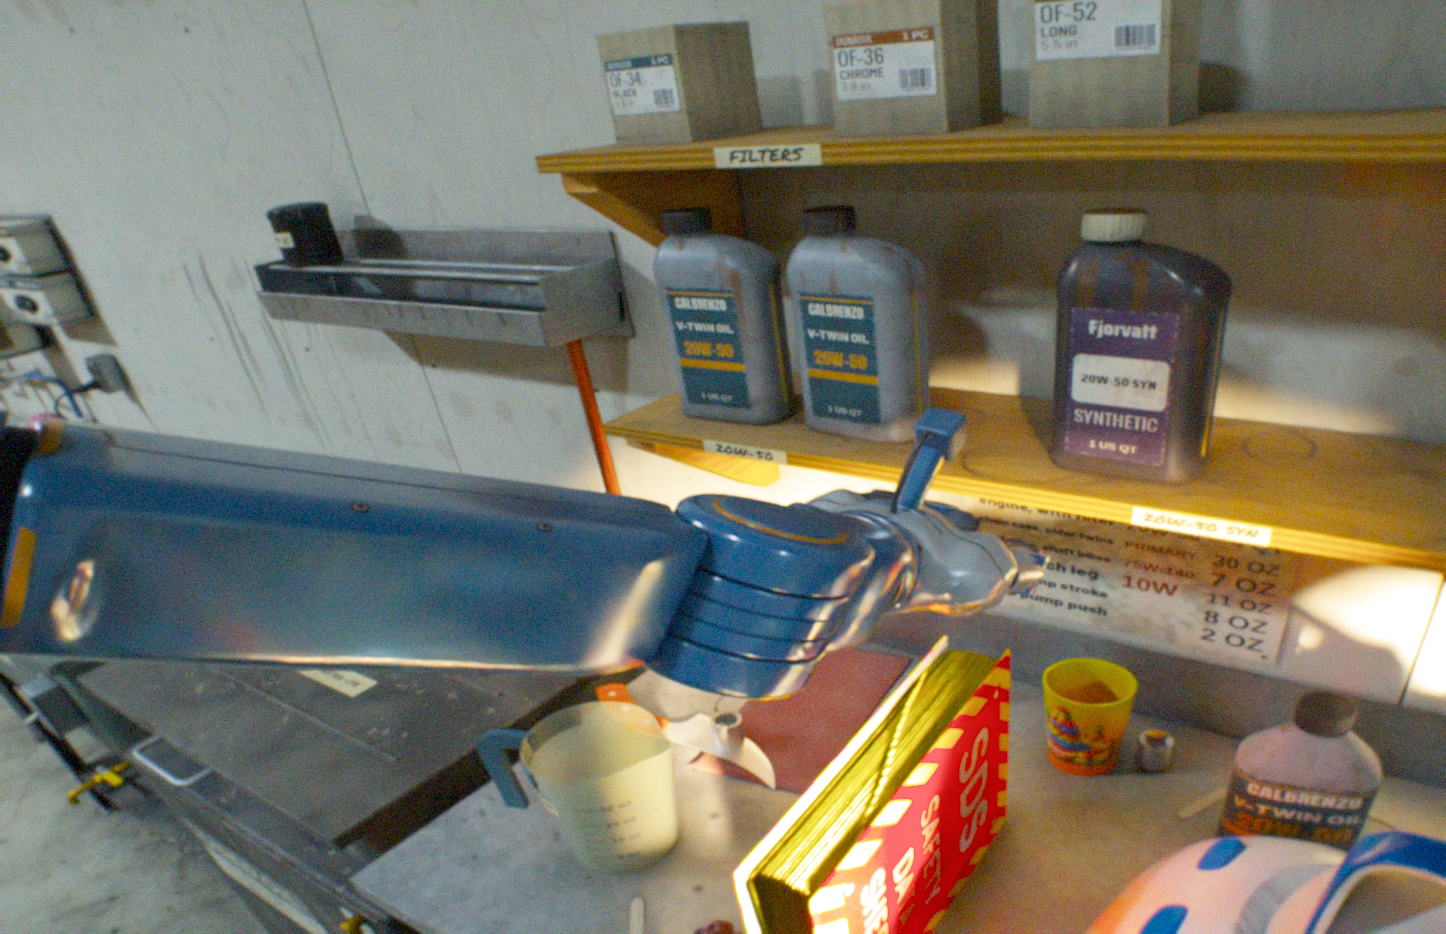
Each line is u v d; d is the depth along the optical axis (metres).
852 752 0.699
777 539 0.305
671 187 0.873
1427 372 0.706
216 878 1.763
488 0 0.983
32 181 1.813
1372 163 0.651
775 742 1.040
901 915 0.709
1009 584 0.448
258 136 1.329
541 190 1.093
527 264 1.164
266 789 1.027
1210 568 0.895
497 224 1.163
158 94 1.411
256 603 0.232
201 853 1.829
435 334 1.146
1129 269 0.631
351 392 1.564
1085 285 0.650
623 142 0.808
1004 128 0.642
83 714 1.431
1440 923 0.498
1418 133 0.465
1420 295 0.680
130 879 1.953
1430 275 0.669
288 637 0.240
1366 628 0.845
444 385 1.410
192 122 1.401
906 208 0.866
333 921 1.180
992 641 1.093
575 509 0.289
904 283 0.740
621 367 1.184
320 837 0.965
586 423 1.281
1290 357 0.758
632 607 0.289
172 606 0.223
